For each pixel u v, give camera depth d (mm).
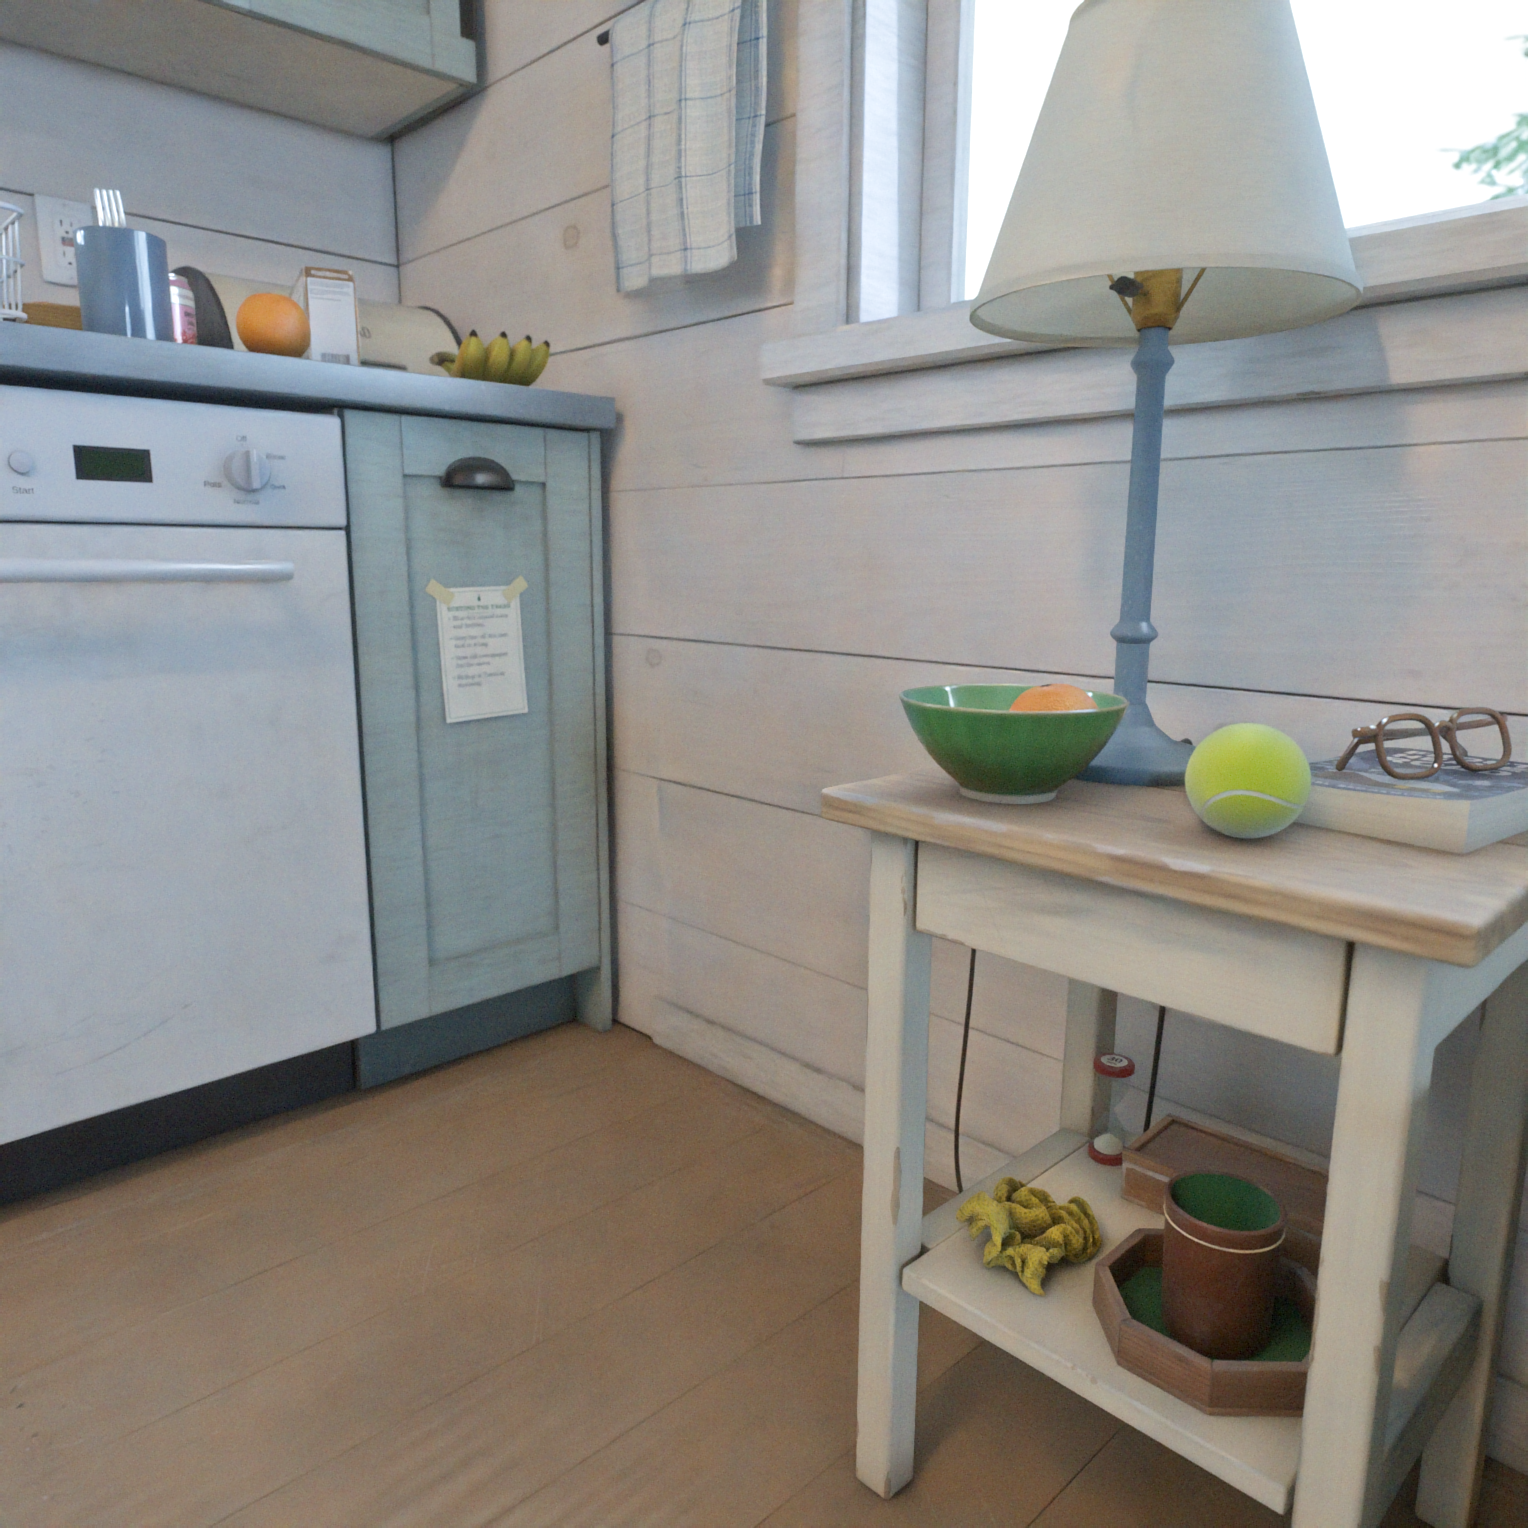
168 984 1236
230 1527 828
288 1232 1188
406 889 1430
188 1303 1075
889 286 1247
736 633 1426
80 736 1143
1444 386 836
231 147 1715
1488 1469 889
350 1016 1391
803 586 1332
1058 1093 1163
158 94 1639
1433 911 512
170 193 1667
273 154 1758
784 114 1262
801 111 1222
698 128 1256
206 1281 1107
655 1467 885
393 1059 1522
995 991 1204
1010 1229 828
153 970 1223
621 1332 1039
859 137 1190
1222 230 674
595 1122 1422
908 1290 812
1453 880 562
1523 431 805
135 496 1143
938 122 1233
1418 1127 564
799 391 1274
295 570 1270
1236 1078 1021
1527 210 746
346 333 1353
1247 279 863
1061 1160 964
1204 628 990
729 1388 970
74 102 1570
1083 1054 1000
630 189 1355
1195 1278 711
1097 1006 984
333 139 1817
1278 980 593
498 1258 1146
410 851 1427
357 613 1336
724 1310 1070
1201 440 971
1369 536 886
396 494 1350
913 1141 810
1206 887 582
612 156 1368
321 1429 921
